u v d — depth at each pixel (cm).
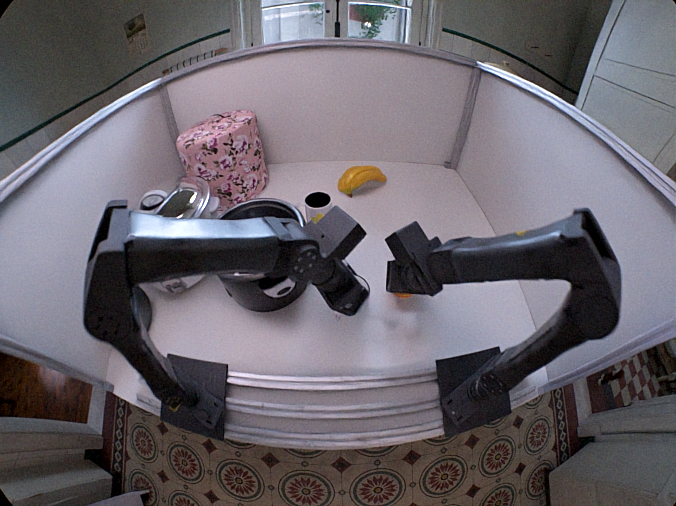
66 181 26.3
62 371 19.5
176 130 77.7
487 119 68.9
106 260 10.8
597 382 89.5
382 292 61.0
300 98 77.9
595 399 80.4
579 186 33.7
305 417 38.8
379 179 84.9
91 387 84.4
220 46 90.1
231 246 22.0
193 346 49.1
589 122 23.3
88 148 32.1
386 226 76.1
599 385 86.7
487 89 62.6
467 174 92.3
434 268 36.2
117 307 13.3
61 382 72.3
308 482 81.7
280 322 55.2
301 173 95.5
